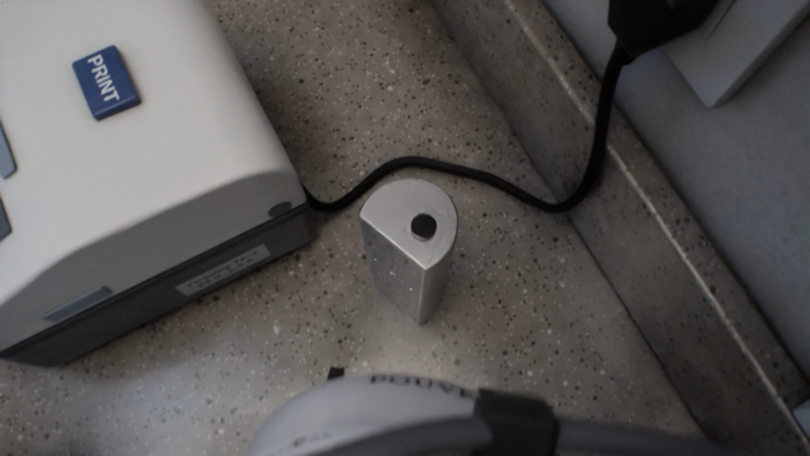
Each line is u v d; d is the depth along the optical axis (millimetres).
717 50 226
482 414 96
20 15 286
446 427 93
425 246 253
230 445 355
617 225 338
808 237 241
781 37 202
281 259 387
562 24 335
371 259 312
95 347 371
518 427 95
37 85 275
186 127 273
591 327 375
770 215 256
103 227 256
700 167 284
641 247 325
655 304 340
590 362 369
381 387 144
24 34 283
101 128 270
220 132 275
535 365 368
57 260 255
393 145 409
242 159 272
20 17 286
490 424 95
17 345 306
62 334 321
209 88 283
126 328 358
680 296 311
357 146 409
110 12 290
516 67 362
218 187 267
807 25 198
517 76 366
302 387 364
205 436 356
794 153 228
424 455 91
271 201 304
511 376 366
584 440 97
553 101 340
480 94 420
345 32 435
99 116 269
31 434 356
